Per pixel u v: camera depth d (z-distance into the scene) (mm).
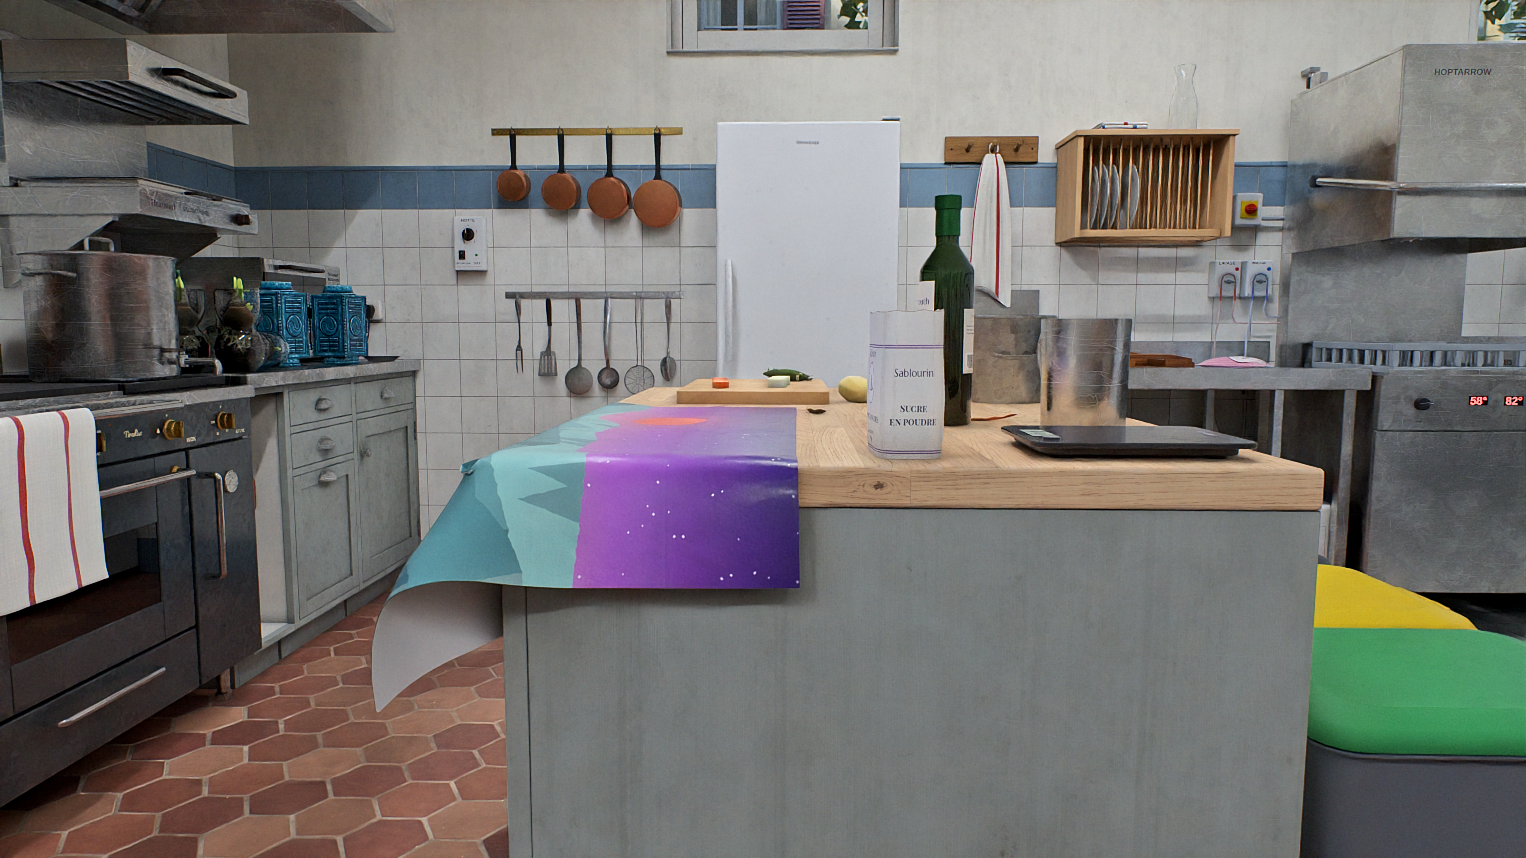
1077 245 3794
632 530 895
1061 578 911
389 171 3861
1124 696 921
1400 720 993
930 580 916
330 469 3201
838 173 3145
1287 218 3678
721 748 941
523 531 884
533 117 3822
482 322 3910
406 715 2581
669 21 3847
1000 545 910
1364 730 982
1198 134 3466
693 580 889
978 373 1661
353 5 2933
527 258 3876
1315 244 3481
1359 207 3214
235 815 2050
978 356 1655
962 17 3725
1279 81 3708
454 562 847
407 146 3851
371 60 3821
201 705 2647
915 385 943
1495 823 995
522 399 3935
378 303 3879
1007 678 923
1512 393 3079
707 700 936
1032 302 3803
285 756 2333
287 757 2328
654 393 1905
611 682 938
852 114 3777
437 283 3899
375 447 3573
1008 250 3741
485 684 2806
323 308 3454
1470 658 1162
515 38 3793
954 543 912
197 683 2422
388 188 3866
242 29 3207
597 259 3866
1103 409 1192
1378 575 3163
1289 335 3713
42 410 1895
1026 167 3769
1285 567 903
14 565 1722
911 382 943
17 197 2674
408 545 3868
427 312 3913
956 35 3733
